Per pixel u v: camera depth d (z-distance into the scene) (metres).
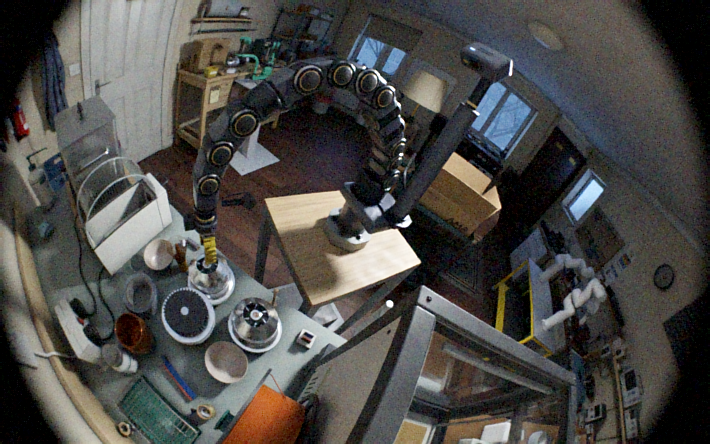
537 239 2.537
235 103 0.279
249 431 0.139
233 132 0.281
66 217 0.342
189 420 0.275
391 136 0.499
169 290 0.465
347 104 4.009
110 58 0.656
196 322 0.366
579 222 2.330
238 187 1.995
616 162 1.601
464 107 0.439
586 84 0.953
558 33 0.681
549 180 3.068
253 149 2.269
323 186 2.459
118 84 0.890
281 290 1.289
